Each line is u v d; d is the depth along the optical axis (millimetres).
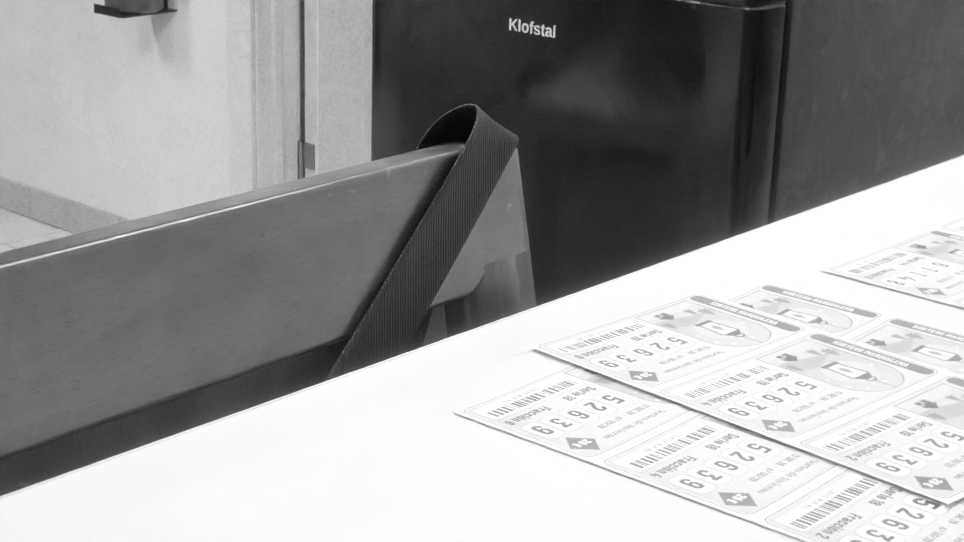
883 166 1783
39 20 3520
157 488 559
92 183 3517
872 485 576
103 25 3375
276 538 527
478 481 571
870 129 1743
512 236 769
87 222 3540
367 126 3274
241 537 527
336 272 686
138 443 626
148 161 3371
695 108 1589
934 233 871
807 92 1630
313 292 677
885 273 803
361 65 3216
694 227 1620
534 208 1740
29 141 3642
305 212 672
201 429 606
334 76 3172
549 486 569
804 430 617
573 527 540
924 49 1793
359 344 693
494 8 1719
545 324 723
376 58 1865
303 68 3244
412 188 718
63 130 3547
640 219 1656
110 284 601
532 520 544
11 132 3682
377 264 704
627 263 1677
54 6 3473
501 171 759
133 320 610
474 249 750
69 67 3484
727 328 720
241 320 649
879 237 862
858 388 658
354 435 605
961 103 1890
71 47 3464
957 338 718
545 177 1721
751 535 538
